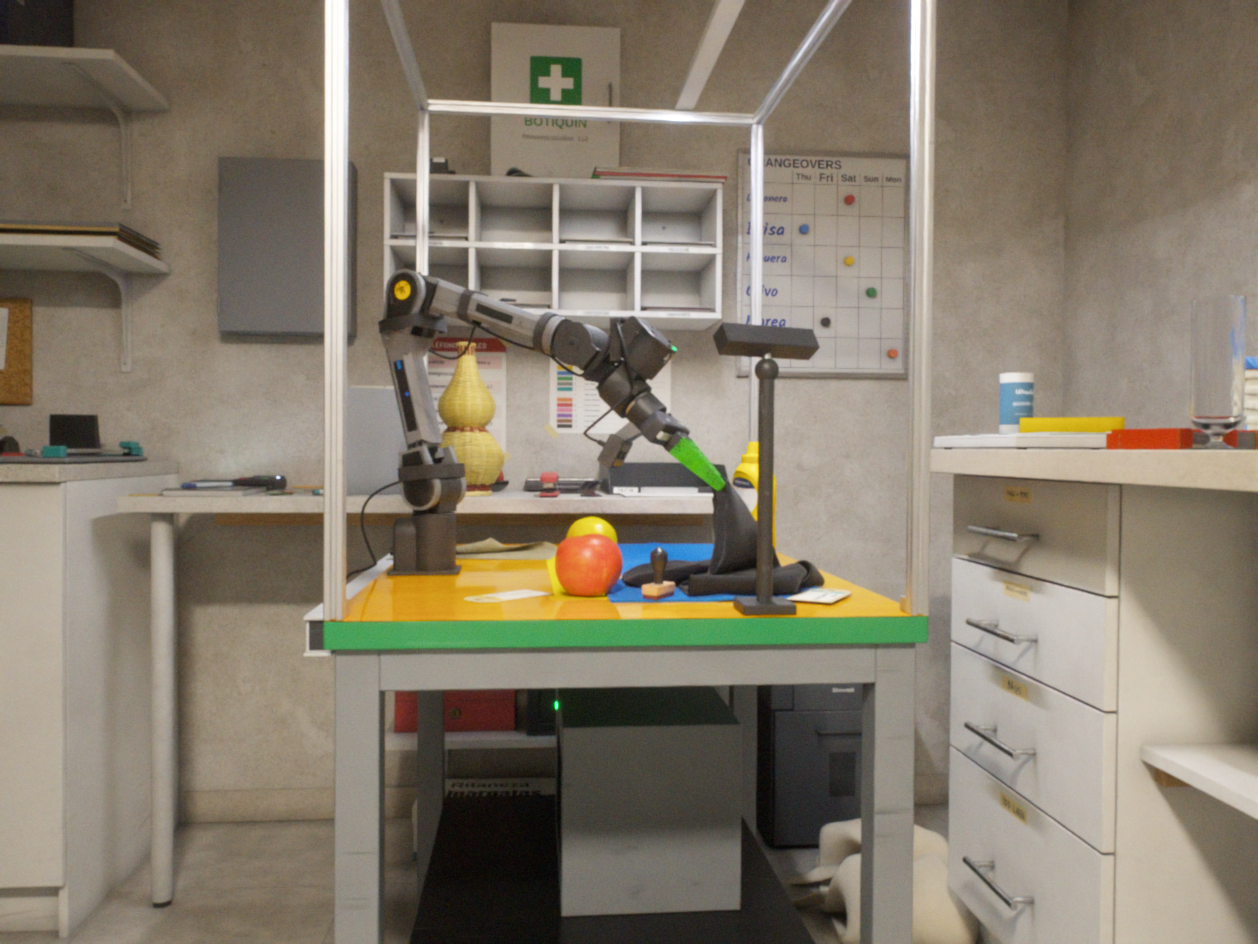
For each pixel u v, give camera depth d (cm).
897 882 112.5
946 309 253.3
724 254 247.9
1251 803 109.5
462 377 200.1
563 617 108.2
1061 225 255.7
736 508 128.5
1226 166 195.3
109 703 199.0
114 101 227.0
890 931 112.5
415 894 200.7
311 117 238.2
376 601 118.4
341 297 104.2
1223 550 130.4
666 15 245.6
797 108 248.9
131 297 234.8
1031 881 148.2
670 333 247.0
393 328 143.5
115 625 201.6
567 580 121.4
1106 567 129.2
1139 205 223.7
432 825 184.8
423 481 142.3
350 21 238.7
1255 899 131.6
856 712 224.9
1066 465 123.4
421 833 184.6
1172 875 130.5
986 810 163.3
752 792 190.8
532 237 242.8
